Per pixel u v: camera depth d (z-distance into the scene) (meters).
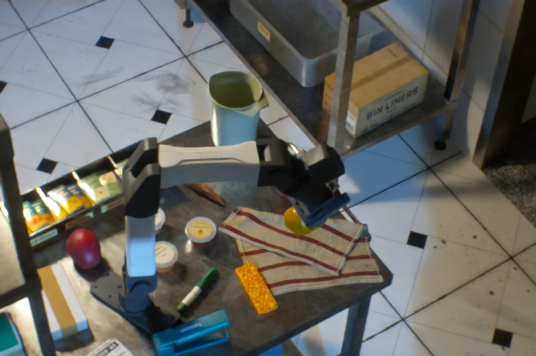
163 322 2.260
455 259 3.531
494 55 3.448
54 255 2.370
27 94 3.930
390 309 3.394
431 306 3.407
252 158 1.980
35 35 4.137
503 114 3.607
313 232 2.442
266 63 3.740
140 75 4.016
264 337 2.261
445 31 3.635
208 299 2.316
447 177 3.759
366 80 3.509
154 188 1.951
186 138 2.612
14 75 3.991
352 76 3.518
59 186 2.440
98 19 4.209
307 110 3.604
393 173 3.760
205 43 4.142
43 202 2.419
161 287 2.330
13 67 4.019
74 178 2.463
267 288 2.320
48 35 4.140
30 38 4.125
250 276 2.336
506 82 3.472
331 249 2.414
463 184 3.742
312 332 3.328
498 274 3.498
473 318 3.383
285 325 2.282
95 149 3.771
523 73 3.497
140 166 1.993
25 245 1.902
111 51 4.094
